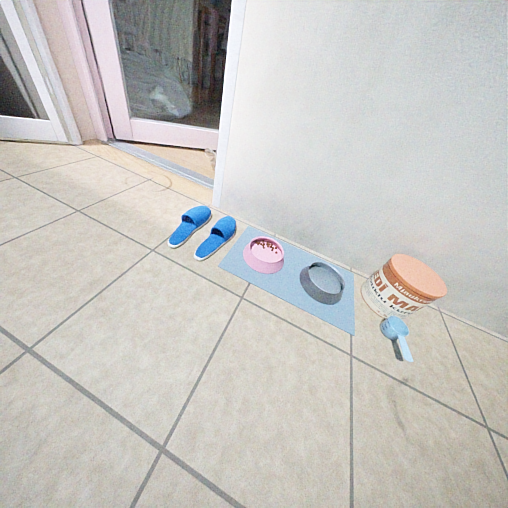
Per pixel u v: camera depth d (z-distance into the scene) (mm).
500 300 608
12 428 309
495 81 384
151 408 358
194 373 410
